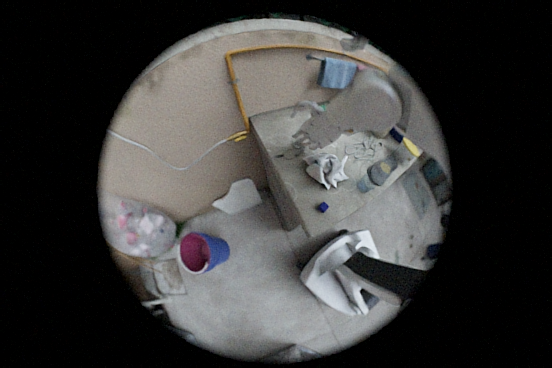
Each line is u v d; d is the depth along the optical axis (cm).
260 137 40.8
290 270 87.5
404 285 14.1
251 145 64.7
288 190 31.9
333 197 30.2
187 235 67.9
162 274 81.0
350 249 64.9
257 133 42.0
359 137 39.6
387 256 79.6
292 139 39.4
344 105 12.5
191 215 104.6
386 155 35.6
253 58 25.3
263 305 73.8
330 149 37.0
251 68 28.7
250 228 104.8
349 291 40.5
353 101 10.6
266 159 59.7
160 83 17.7
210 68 23.1
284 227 103.7
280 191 57.9
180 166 52.6
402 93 6.2
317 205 29.6
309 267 62.5
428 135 5.1
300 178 33.0
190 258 68.5
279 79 36.1
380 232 91.8
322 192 31.0
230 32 14.0
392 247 82.3
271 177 69.4
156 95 20.1
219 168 69.3
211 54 18.8
